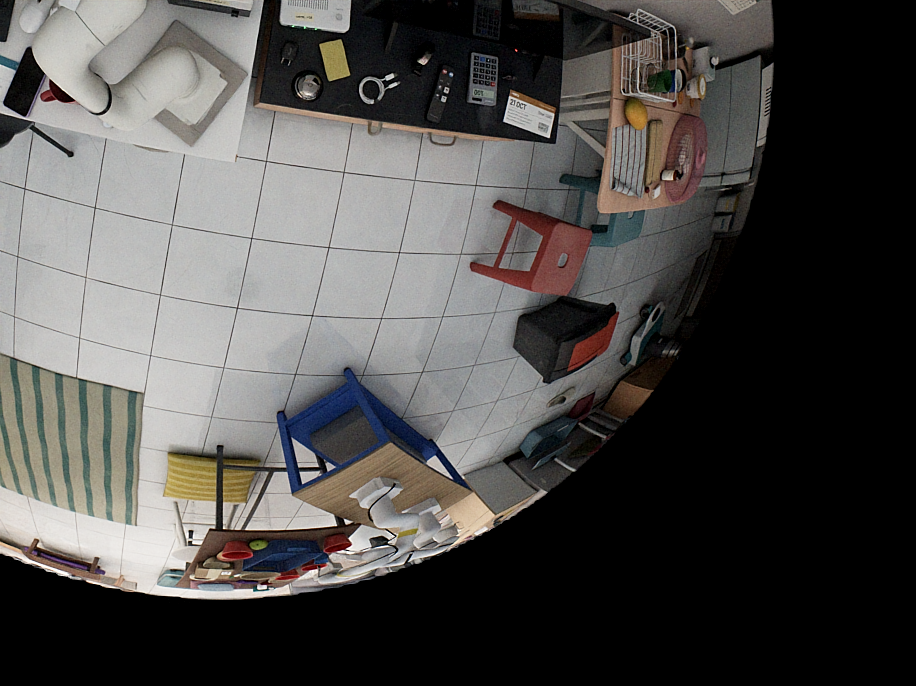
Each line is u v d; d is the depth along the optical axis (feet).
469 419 4.964
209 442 5.050
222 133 3.380
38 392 5.149
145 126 3.387
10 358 5.232
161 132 3.381
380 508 2.507
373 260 5.531
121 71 3.449
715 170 3.128
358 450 4.270
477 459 4.705
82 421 5.075
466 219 5.591
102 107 2.257
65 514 4.534
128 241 5.587
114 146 5.777
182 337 5.373
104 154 5.760
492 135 4.003
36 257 5.534
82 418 5.086
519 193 5.628
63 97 3.295
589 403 4.593
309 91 3.937
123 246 5.576
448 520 3.522
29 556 2.826
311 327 5.389
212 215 5.644
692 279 4.896
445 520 3.715
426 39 4.148
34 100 3.378
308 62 4.118
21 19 3.409
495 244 5.517
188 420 5.130
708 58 3.097
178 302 5.458
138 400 5.166
